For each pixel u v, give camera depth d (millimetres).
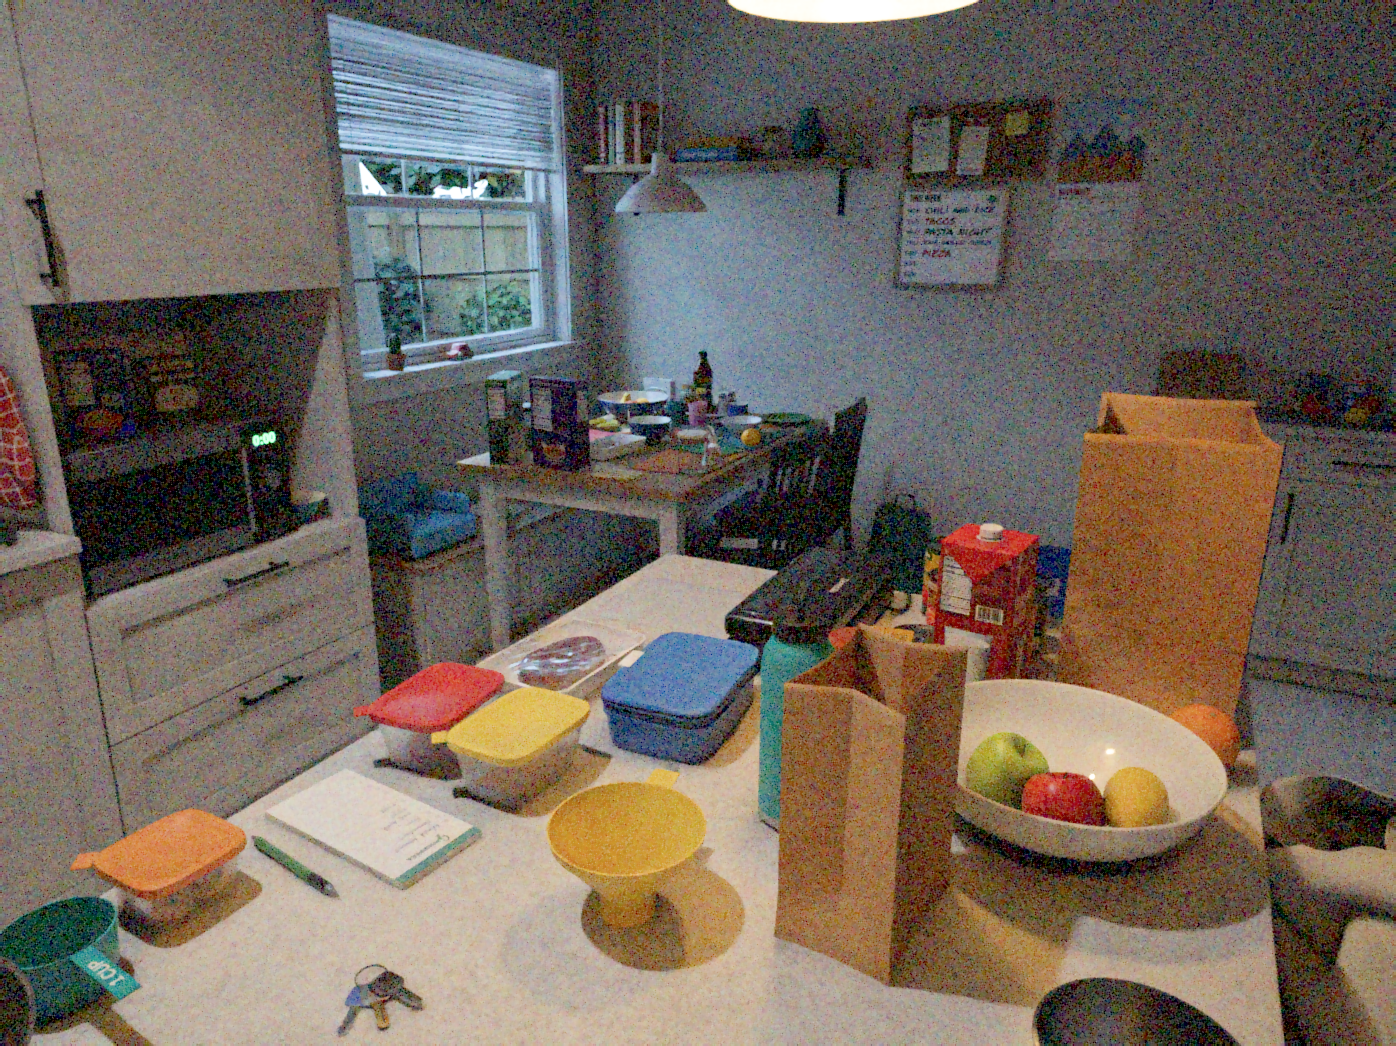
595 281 4612
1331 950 1121
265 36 2196
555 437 3150
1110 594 1180
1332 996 1031
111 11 1898
